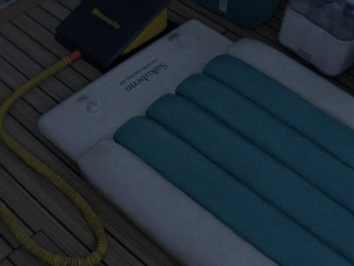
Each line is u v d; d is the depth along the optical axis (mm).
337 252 888
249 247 866
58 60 1249
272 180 953
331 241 892
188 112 1044
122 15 1248
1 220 955
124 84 1140
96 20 1257
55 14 1366
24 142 1079
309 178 981
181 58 1210
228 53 1222
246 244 872
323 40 1205
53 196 999
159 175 956
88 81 1209
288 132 1031
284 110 1078
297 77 1142
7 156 1052
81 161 979
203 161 972
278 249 867
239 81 1124
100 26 1247
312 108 1082
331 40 1183
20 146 1051
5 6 1378
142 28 1224
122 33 1226
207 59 1214
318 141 1043
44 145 1078
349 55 1224
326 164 985
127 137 1008
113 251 934
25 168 1036
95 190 979
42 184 1015
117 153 969
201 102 1086
